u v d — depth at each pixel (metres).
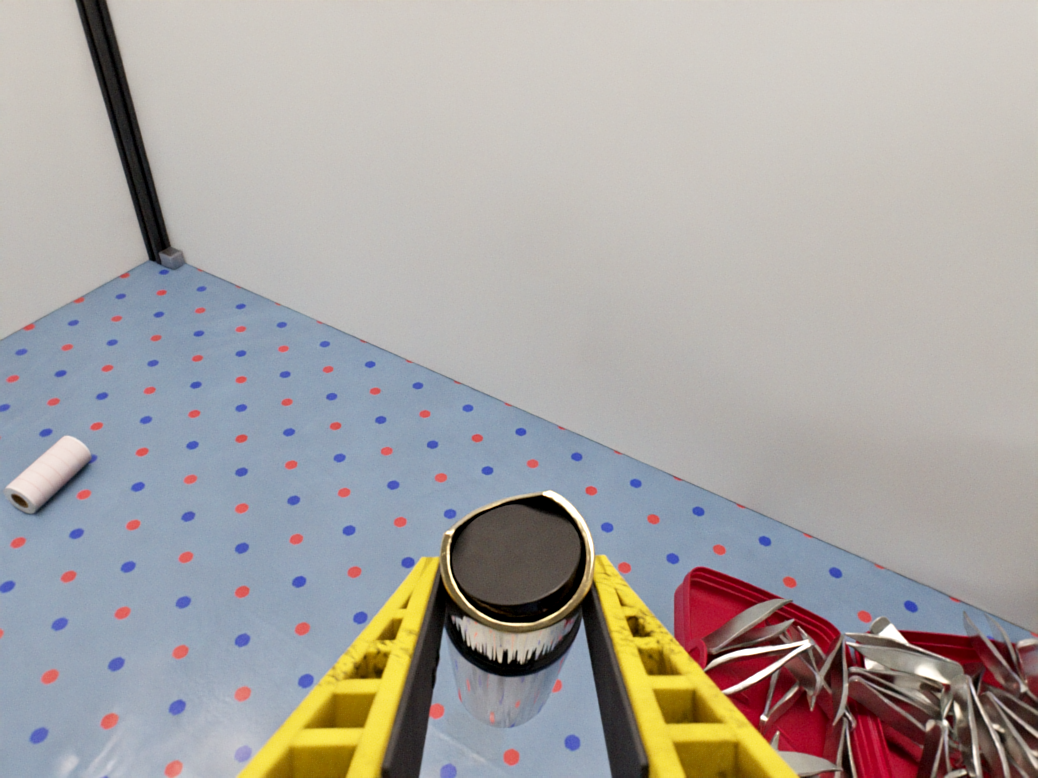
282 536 0.651
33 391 0.762
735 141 0.528
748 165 0.533
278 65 0.696
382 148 0.688
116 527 0.648
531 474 0.718
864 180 0.500
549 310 0.693
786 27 0.475
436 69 0.616
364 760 0.092
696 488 0.717
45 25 0.740
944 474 0.585
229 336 0.842
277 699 0.547
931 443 0.577
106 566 0.620
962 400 0.547
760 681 0.517
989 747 0.502
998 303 0.500
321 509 0.674
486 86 0.602
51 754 0.511
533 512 0.157
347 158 0.715
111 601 0.597
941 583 0.640
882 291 0.534
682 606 0.533
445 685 0.562
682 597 0.538
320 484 0.695
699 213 0.570
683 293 0.614
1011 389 0.526
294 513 0.669
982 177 0.466
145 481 0.686
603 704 0.132
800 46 0.477
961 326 0.520
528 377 0.752
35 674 0.551
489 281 0.710
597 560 0.167
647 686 0.110
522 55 0.573
